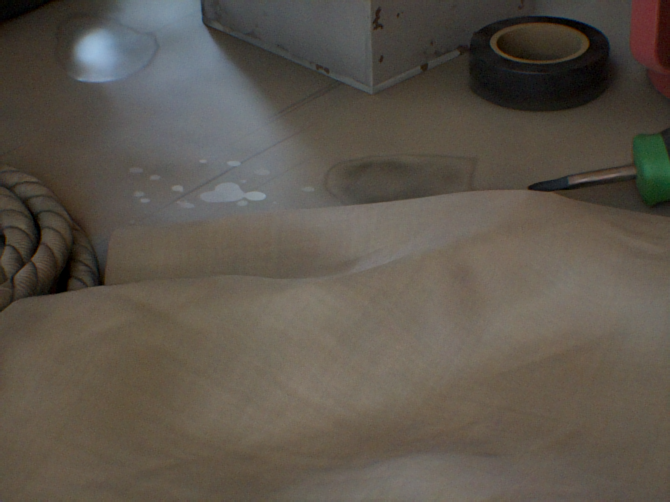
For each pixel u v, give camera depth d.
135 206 0.737
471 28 0.849
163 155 0.775
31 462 0.587
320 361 0.608
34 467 0.585
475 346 0.629
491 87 0.802
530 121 0.790
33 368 0.605
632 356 0.622
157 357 0.599
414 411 0.606
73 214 0.733
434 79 0.830
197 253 0.661
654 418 0.596
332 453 0.585
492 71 0.798
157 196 0.744
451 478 0.545
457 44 0.846
